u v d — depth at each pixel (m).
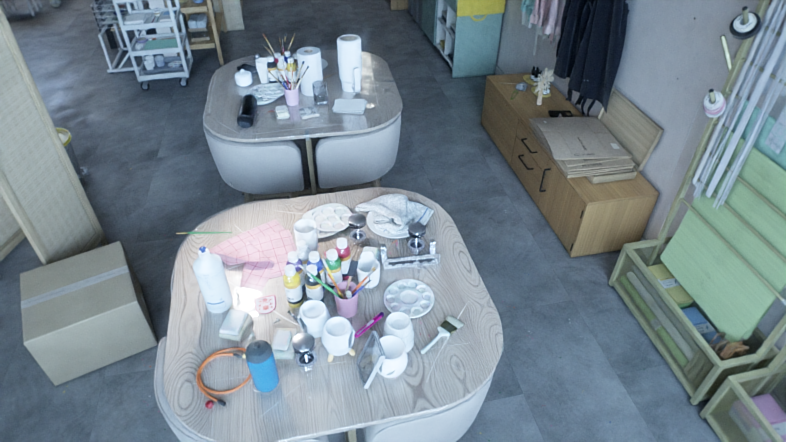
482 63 4.735
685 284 2.457
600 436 2.153
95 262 2.456
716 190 2.243
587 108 3.395
